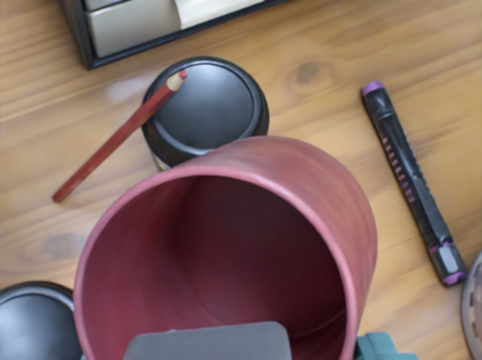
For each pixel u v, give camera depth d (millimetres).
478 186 563
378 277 539
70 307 416
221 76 461
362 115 574
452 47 595
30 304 417
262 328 175
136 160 555
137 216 288
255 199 339
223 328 178
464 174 565
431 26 599
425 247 547
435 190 560
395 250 545
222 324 348
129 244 293
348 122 572
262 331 174
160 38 578
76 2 495
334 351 282
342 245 244
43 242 534
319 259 337
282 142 316
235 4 540
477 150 571
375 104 562
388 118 558
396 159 552
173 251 347
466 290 529
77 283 256
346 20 597
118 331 280
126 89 571
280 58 584
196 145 446
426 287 539
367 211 318
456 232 552
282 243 339
